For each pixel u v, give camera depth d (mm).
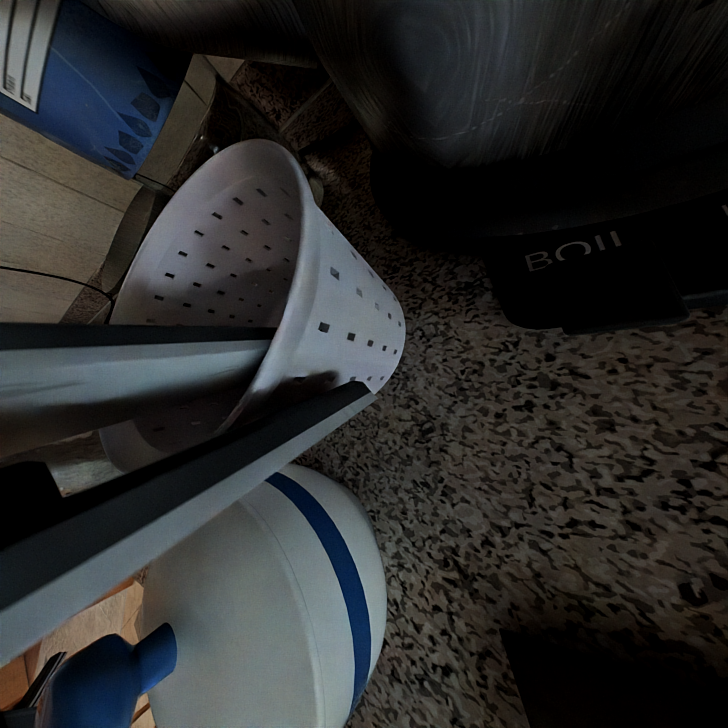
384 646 97
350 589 67
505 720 74
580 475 76
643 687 57
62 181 288
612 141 55
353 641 61
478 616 83
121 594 2136
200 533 74
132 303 128
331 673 55
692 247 59
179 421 107
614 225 68
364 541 81
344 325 64
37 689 356
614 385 76
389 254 136
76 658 54
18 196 302
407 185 98
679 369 69
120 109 97
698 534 62
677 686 55
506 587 80
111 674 52
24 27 75
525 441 85
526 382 89
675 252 60
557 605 73
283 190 80
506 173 68
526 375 89
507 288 80
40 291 520
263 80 206
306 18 58
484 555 85
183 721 57
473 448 94
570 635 70
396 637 95
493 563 83
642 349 74
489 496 88
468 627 84
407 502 103
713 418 64
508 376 92
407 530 101
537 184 70
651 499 67
